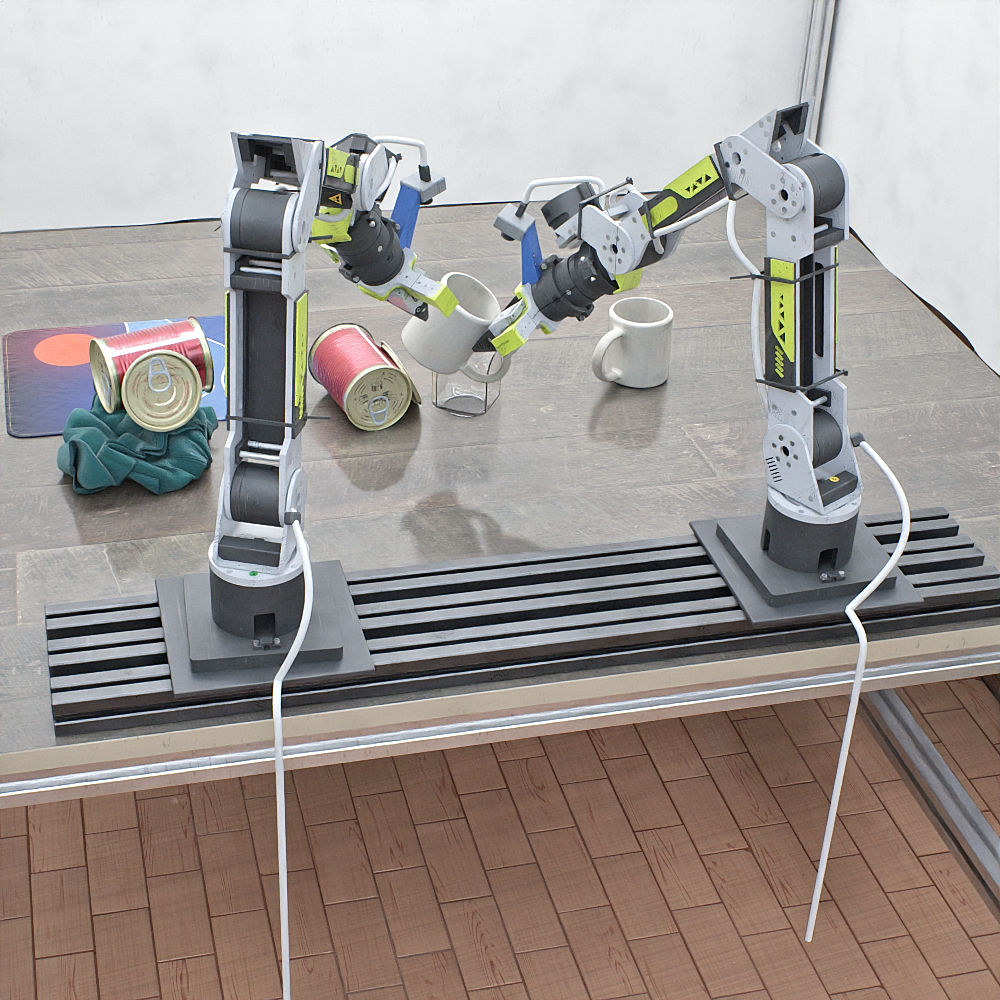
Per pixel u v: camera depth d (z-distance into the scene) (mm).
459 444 2098
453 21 2565
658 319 2251
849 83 2649
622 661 1741
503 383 2232
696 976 2467
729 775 2833
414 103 2612
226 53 2504
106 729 1624
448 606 1755
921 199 2468
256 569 1626
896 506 2022
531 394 2211
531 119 2671
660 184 2794
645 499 2011
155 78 2495
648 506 1998
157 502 1961
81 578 1831
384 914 2543
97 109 2497
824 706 2994
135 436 1981
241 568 1628
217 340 2293
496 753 2854
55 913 2515
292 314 1555
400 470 2041
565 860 2652
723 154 1686
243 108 2550
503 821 2718
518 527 1950
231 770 1685
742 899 2598
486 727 1744
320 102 2580
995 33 2248
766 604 1764
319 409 2155
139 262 2490
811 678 1832
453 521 1954
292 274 1535
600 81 2670
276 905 2547
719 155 1686
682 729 2926
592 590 1791
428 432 2119
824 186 1640
